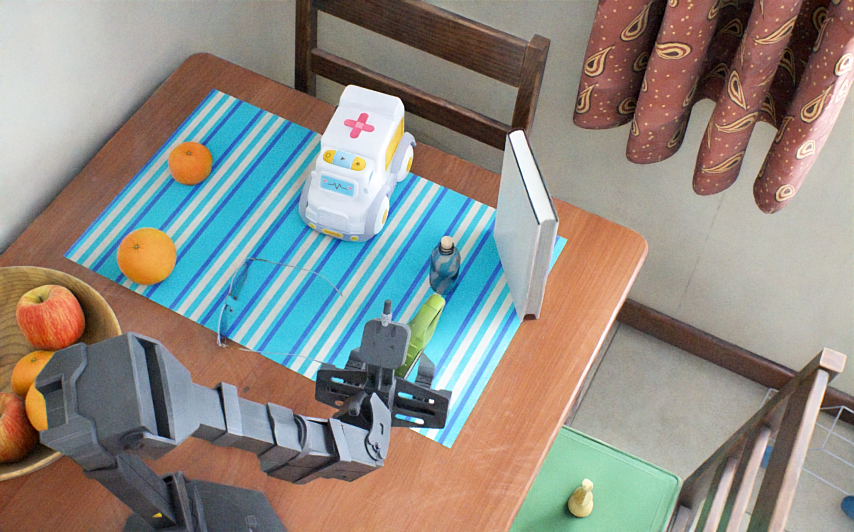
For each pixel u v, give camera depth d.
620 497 1.615
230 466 1.319
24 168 1.502
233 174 1.586
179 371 0.935
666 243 2.100
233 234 1.523
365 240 1.499
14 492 1.293
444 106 1.710
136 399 0.868
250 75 1.706
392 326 1.137
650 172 1.978
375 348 1.140
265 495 1.298
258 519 1.270
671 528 1.625
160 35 1.674
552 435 1.354
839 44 1.350
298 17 1.732
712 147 1.558
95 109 1.597
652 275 2.193
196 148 1.553
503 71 1.608
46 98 1.484
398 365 1.137
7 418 1.240
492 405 1.375
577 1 1.769
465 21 1.587
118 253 1.433
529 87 1.601
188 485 1.154
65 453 0.850
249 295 1.463
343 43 2.133
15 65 1.399
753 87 1.456
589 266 1.506
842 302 1.982
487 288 1.479
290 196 1.565
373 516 1.286
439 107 1.715
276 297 1.462
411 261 1.502
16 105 1.433
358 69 1.750
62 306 1.308
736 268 2.055
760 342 2.182
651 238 2.111
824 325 2.052
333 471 1.082
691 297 2.184
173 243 1.457
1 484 1.298
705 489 1.586
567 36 1.835
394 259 1.504
